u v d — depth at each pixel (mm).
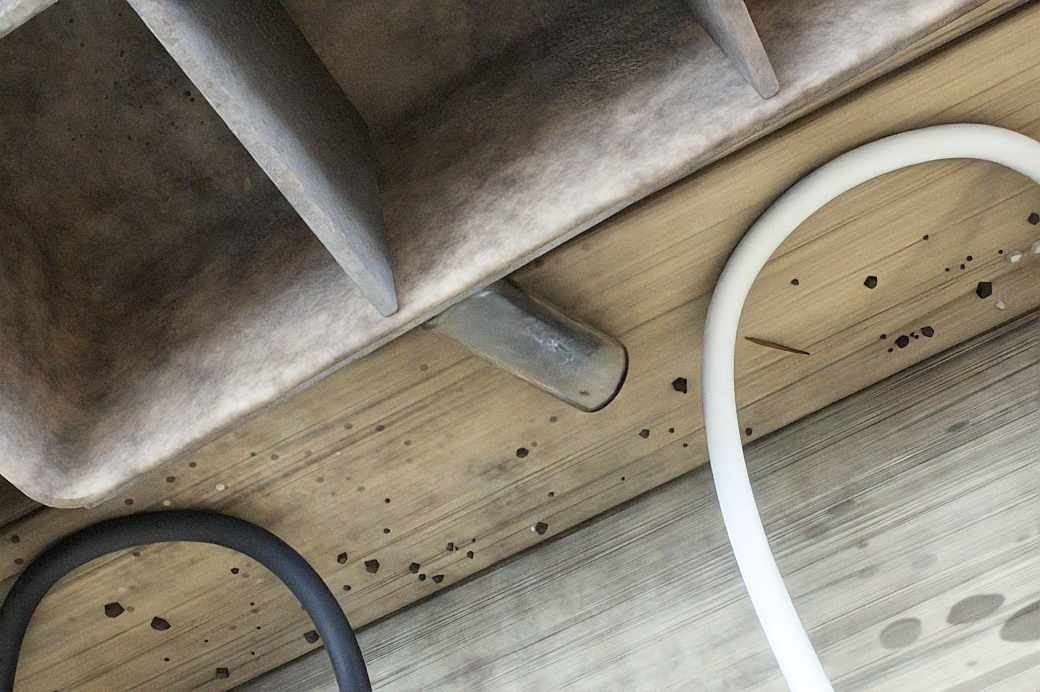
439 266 142
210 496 223
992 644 190
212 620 243
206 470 219
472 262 139
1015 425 218
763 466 238
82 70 168
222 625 244
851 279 219
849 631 203
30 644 238
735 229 208
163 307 173
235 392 146
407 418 220
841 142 201
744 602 217
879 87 198
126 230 184
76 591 231
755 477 237
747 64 128
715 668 210
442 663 239
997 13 192
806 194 199
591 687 219
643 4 163
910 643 197
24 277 167
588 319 214
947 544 207
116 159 177
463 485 233
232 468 220
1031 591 194
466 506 237
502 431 226
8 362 153
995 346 234
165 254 185
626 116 145
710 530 233
